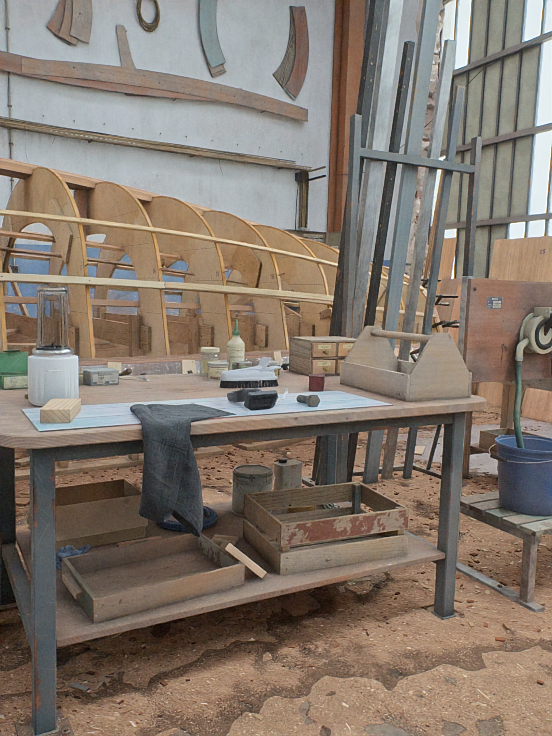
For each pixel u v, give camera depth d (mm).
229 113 7668
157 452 1543
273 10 7786
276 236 4959
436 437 3888
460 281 7122
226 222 4745
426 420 2074
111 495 2390
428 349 2047
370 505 2338
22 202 4705
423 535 2988
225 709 1715
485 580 2465
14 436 1436
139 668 1887
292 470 2601
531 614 2239
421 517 3229
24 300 3584
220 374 2381
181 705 1718
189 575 1805
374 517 2084
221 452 4274
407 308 3639
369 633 2091
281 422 1733
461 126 7189
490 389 6646
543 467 2353
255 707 1726
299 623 2164
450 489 2154
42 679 1572
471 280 2465
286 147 8075
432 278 3638
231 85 7641
